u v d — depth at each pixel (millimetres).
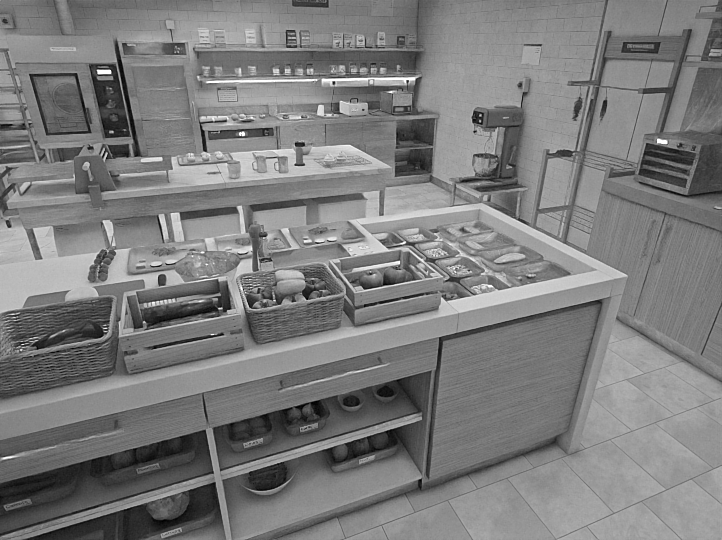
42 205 2697
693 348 2678
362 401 1815
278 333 1385
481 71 4960
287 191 3253
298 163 3443
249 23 5299
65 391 1159
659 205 2713
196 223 3208
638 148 3426
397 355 1531
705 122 2960
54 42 4112
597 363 1933
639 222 2872
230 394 1348
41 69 4178
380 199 3564
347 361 1462
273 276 1415
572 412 2071
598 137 3732
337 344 1381
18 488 1449
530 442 2044
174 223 4831
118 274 1740
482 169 4490
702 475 2056
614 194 2983
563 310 1773
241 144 5109
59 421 1154
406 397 1880
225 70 5404
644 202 2798
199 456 1604
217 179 3092
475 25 4934
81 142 4505
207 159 3517
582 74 3780
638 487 1998
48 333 1316
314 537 1784
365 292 1384
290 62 5630
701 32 2911
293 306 1316
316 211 3589
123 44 4348
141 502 1455
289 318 1336
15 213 5067
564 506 1913
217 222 3260
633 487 1998
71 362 1152
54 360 1133
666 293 2780
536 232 2163
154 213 2983
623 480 2029
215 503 1685
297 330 1369
